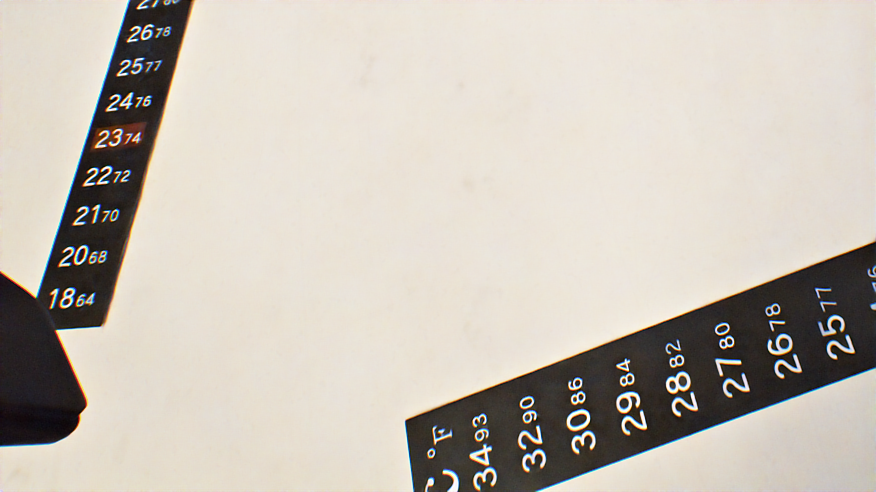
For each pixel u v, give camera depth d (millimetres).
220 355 206
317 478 188
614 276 189
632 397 177
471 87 218
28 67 262
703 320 180
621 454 174
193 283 216
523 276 195
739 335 177
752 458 168
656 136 200
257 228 218
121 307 219
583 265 192
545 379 184
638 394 177
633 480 172
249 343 206
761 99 197
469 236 202
